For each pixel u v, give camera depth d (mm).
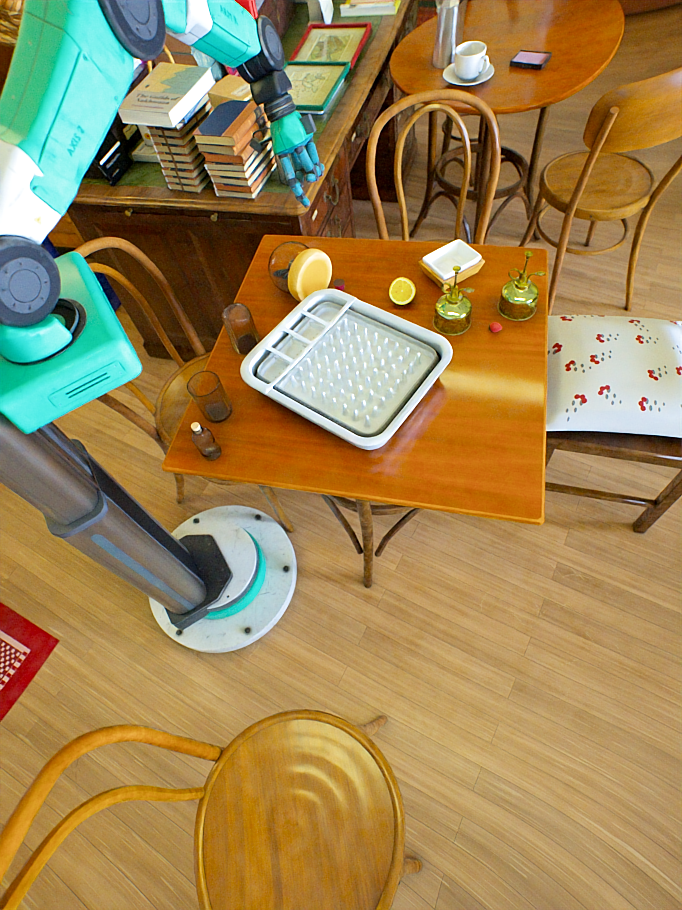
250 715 1460
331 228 1723
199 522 1743
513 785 1306
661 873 1215
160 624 1576
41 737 1483
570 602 1530
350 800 948
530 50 1750
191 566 1479
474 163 2748
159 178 1553
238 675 1521
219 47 818
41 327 693
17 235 658
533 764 1325
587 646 1461
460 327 1122
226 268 1672
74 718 1500
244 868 911
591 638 1471
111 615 1655
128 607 1663
